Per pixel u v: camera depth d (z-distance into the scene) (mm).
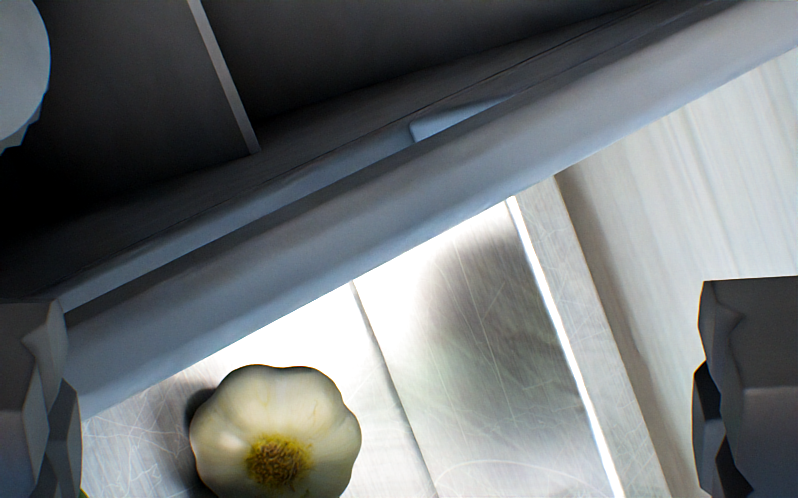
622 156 500
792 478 123
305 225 247
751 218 471
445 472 570
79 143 456
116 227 350
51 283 294
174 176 426
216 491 519
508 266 505
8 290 311
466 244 516
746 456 122
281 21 492
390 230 254
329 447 513
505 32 425
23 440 120
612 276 523
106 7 418
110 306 232
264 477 513
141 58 415
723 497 127
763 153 459
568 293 503
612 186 508
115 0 414
